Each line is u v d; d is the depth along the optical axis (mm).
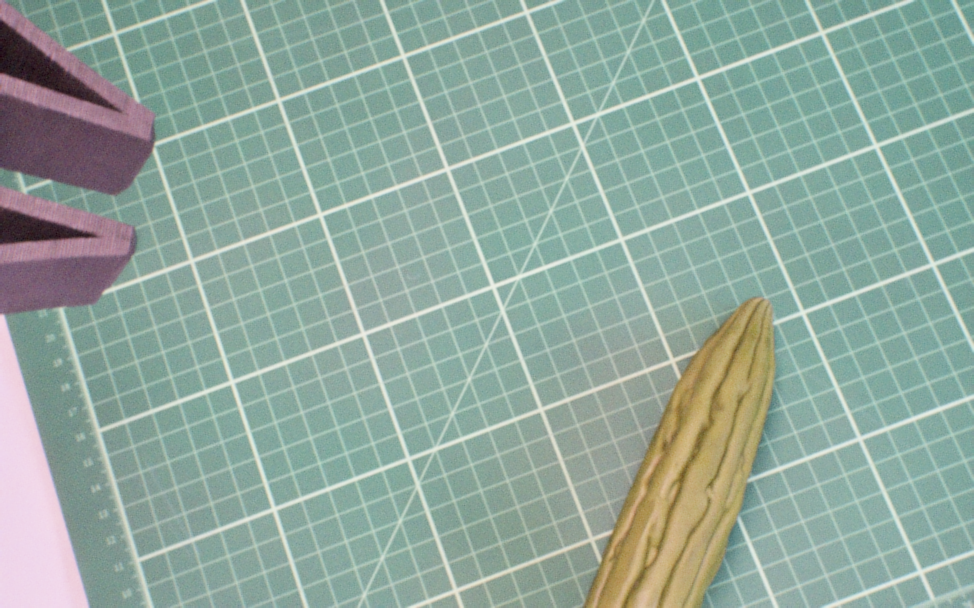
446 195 711
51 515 682
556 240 703
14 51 243
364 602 662
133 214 716
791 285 692
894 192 702
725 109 717
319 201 713
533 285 698
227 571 668
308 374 691
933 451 669
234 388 691
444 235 706
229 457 682
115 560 672
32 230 236
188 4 744
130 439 687
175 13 743
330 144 721
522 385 685
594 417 680
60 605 671
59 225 234
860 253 695
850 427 673
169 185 719
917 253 693
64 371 697
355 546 669
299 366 692
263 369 693
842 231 698
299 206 713
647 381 683
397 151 719
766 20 728
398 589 663
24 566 676
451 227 707
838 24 726
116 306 704
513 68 727
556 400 682
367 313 698
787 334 686
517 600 659
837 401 677
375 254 705
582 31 731
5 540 680
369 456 679
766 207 703
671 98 720
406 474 676
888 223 698
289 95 729
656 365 685
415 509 672
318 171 718
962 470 666
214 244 710
